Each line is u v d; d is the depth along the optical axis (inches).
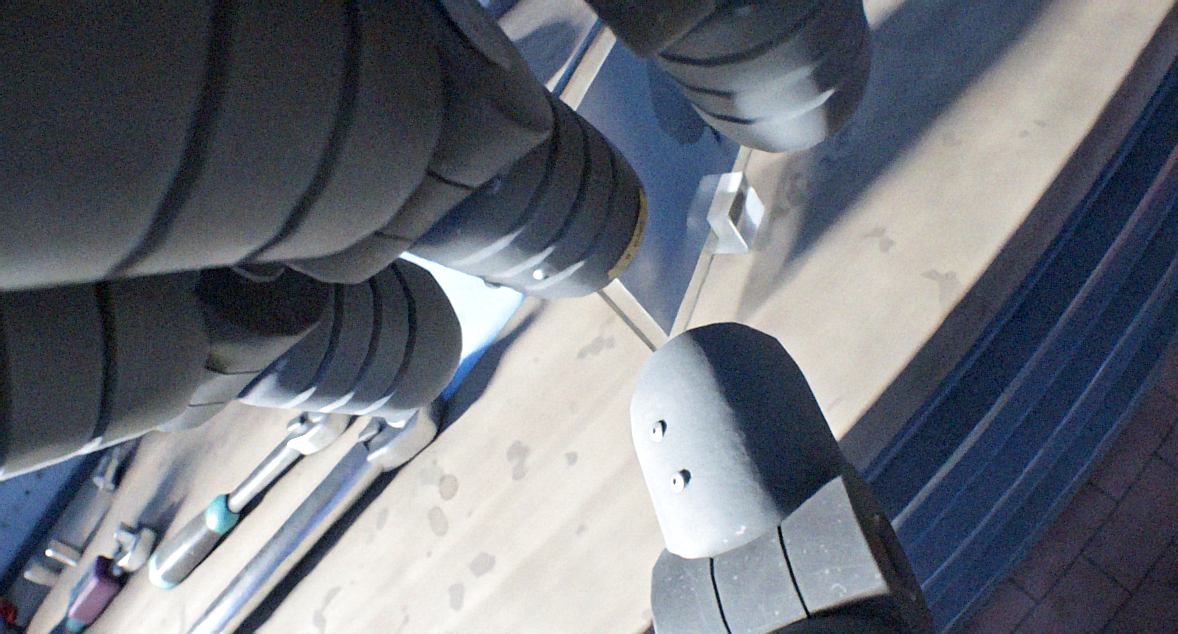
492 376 14.97
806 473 3.31
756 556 3.14
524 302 15.86
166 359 2.34
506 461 13.17
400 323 3.66
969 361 15.24
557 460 12.42
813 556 2.95
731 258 12.78
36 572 24.54
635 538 10.46
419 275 4.10
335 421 16.97
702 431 3.58
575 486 11.81
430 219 2.50
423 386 3.93
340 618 13.24
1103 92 9.51
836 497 3.08
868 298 10.43
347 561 14.20
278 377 3.11
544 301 15.43
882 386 9.45
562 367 13.81
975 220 9.93
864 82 2.91
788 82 2.58
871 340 9.97
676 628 3.19
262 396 3.18
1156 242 19.23
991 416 14.59
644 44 2.09
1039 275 15.20
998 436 18.75
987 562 24.30
